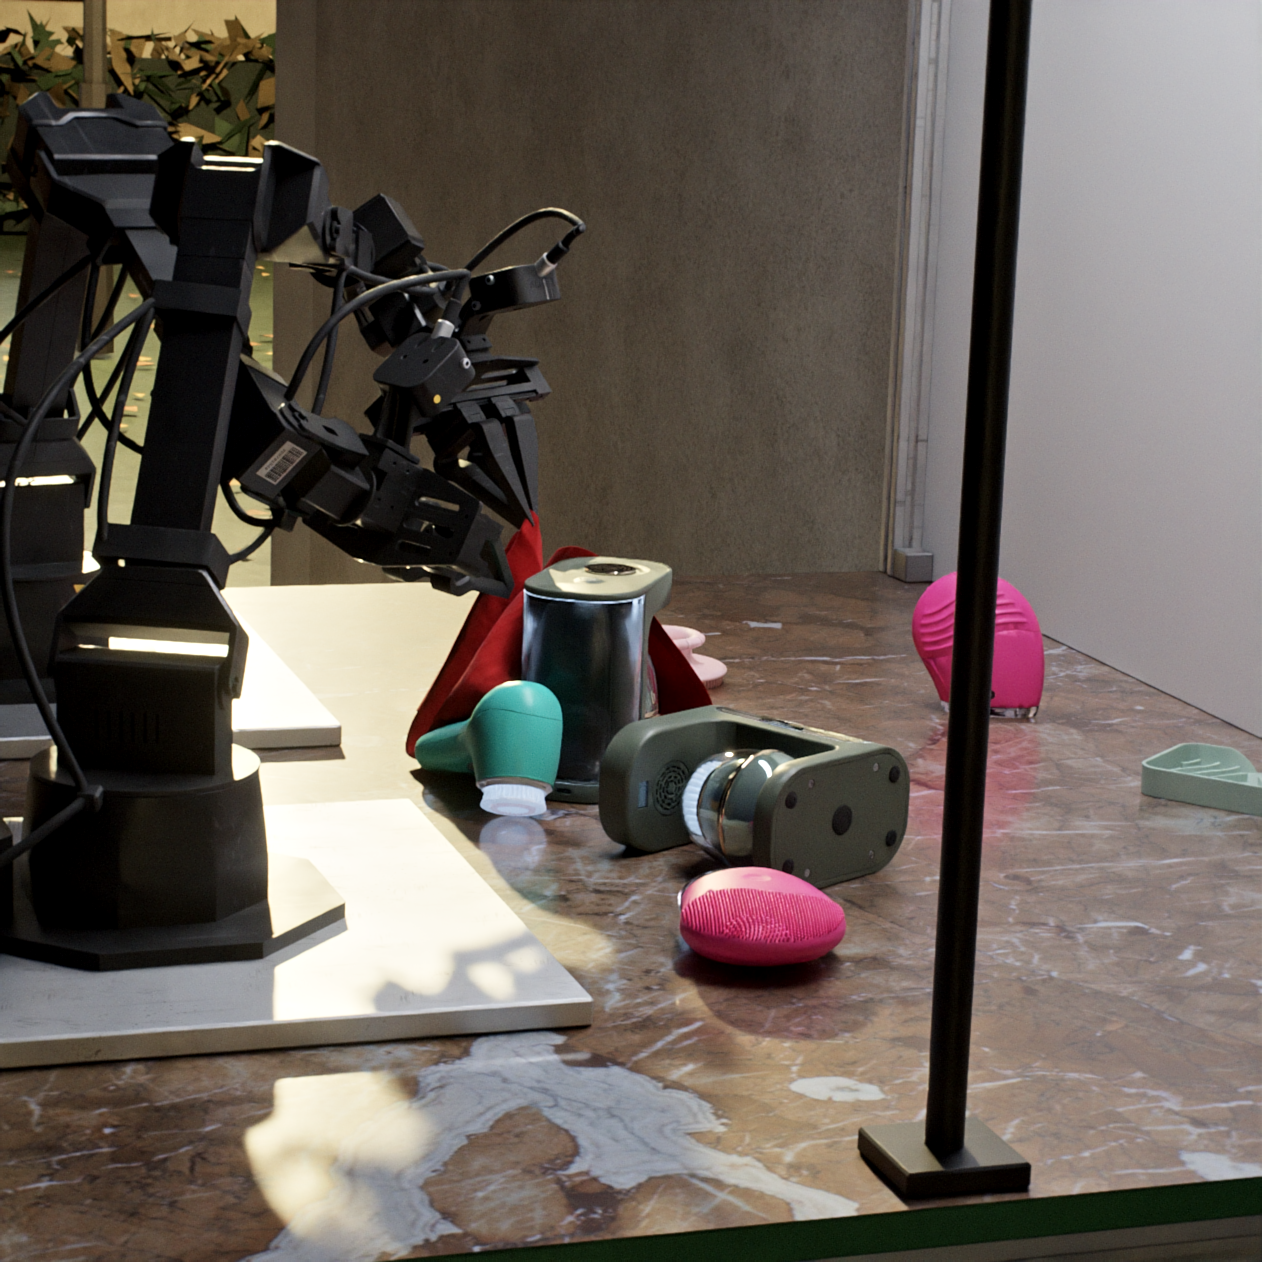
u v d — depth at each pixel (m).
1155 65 2.315
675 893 1.764
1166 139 2.302
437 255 4.434
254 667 2.240
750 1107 1.427
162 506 1.644
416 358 1.844
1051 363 2.504
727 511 3.379
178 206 1.725
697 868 1.817
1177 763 2.078
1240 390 2.207
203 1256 1.238
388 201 1.968
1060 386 2.489
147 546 1.631
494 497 2.021
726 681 2.319
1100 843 1.903
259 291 14.107
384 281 1.902
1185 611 2.297
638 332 3.632
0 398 2.128
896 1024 1.551
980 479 1.286
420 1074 1.455
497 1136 1.380
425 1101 1.420
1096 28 2.408
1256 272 2.179
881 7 2.943
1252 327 2.187
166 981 1.529
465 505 1.812
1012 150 1.258
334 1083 1.439
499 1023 1.514
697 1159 1.361
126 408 9.941
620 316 3.691
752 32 3.257
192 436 1.655
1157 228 2.321
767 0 3.214
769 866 1.746
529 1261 1.261
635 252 3.631
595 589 1.937
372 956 1.580
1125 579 2.389
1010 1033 1.543
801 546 3.183
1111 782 2.055
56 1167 1.326
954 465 2.698
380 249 1.967
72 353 2.105
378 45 4.699
